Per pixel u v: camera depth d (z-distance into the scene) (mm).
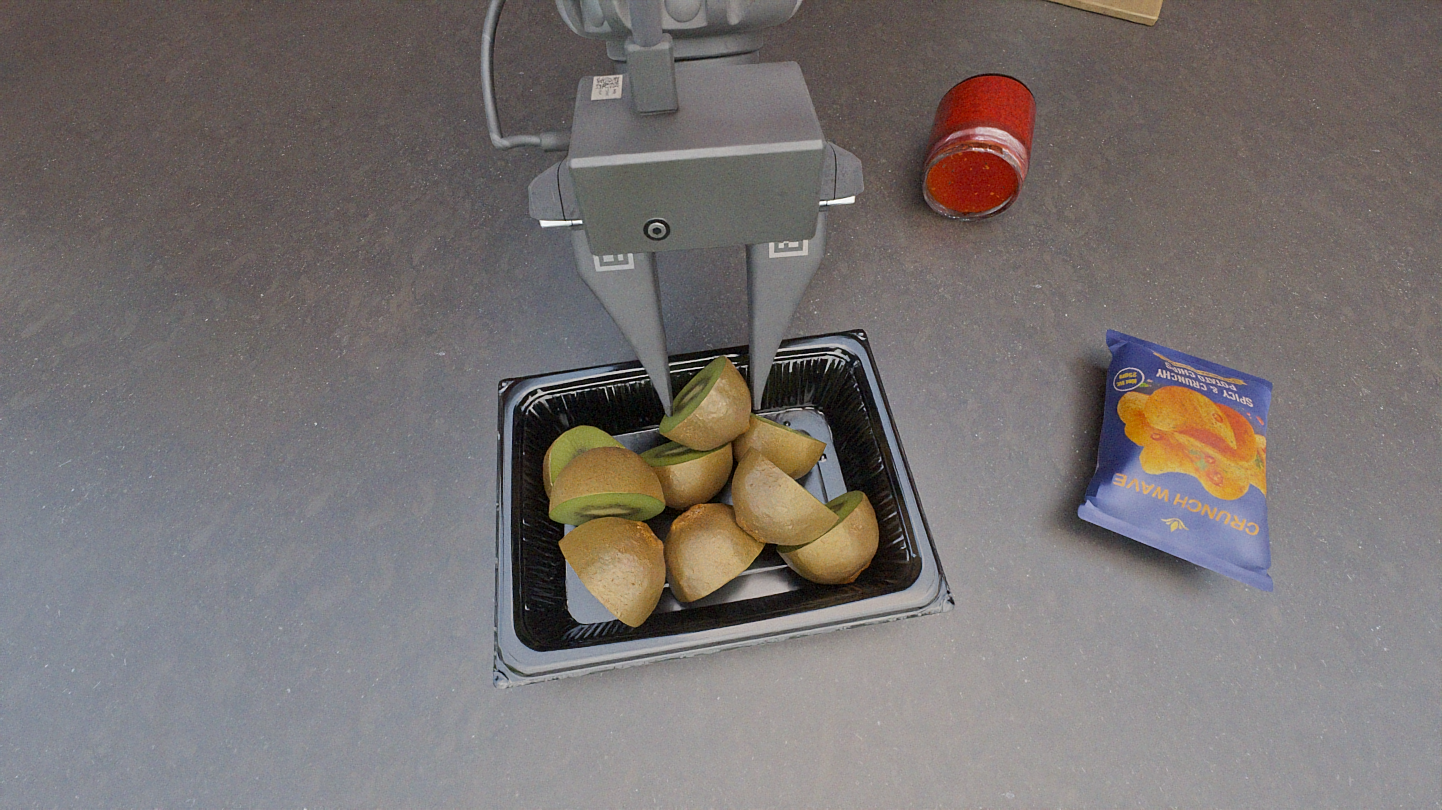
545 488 330
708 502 364
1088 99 540
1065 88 548
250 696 317
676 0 190
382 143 522
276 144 523
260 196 493
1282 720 307
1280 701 311
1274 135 514
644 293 281
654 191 154
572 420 366
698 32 198
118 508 367
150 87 562
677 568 300
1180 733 305
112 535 359
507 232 471
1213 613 332
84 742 308
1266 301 432
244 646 329
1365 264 447
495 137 250
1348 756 300
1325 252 453
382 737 307
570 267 453
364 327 429
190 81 566
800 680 318
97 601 341
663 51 144
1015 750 302
